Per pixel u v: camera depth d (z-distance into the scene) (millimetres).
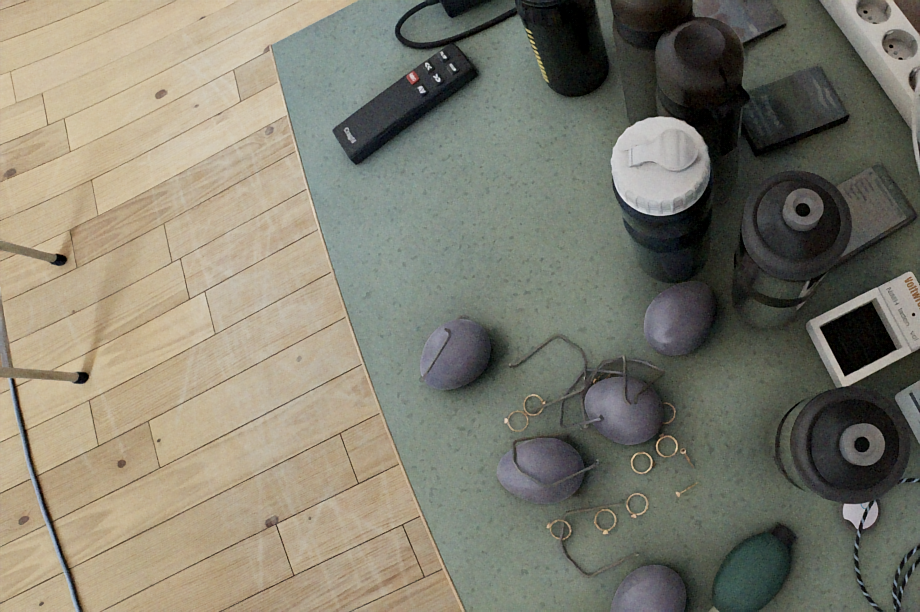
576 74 642
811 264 402
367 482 1275
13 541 1232
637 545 563
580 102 686
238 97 1539
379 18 723
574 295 628
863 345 602
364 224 649
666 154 413
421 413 596
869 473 366
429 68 673
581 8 561
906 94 646
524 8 554
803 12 718
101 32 1610
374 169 667
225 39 1594
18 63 1582
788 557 531
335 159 671
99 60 1582
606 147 671
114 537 1234
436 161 668
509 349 613
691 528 568
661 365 609
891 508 571
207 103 1536
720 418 595
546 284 631
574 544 563
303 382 1333
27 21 1623
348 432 1303
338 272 635
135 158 1494
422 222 649
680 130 419
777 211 409
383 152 672
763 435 590
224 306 1381
